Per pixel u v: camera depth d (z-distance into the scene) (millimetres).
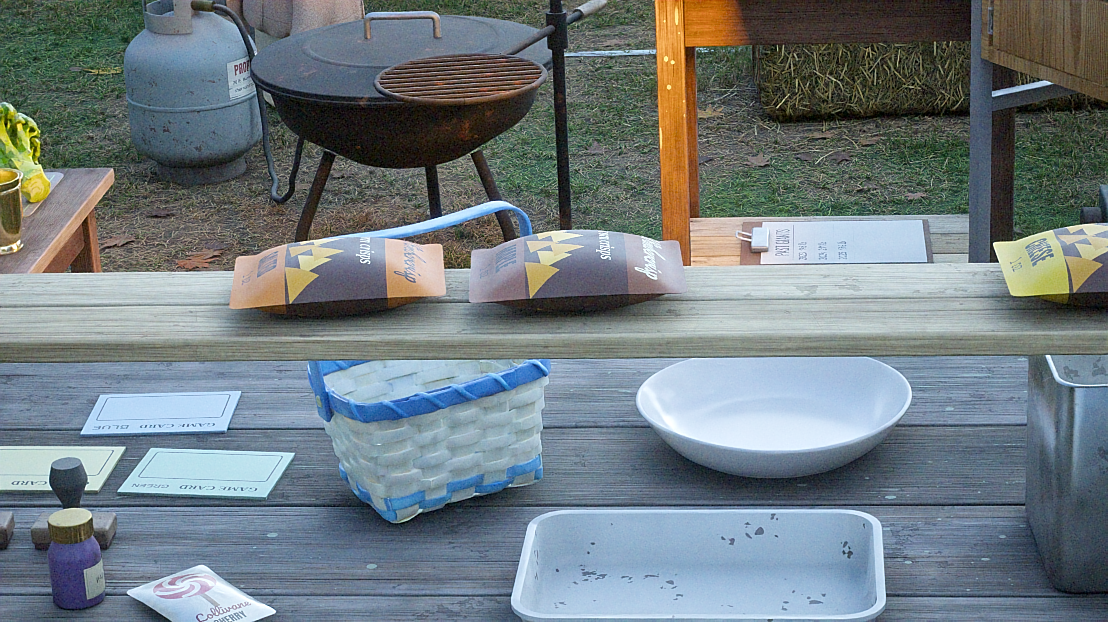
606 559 2024
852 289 1835
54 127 6394
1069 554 1928
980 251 3815
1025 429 2230
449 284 1882
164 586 1993
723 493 2137
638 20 7135
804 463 2129
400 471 2073
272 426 2311
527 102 5137
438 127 4995
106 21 7357
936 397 2304
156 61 5811
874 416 2238
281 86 5019
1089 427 1889
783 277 1864
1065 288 1749
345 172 5945
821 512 2002
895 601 1945
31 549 2096
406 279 1810
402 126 4980
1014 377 2339
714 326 1780
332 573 2031
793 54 6108
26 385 2427
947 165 5777
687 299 1835
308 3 6190
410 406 2045
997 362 2374
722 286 1853
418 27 5260
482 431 2090
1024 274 1776
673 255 1851
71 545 1977
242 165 6013
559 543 2024
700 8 4103
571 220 5086
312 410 2340
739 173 5827
